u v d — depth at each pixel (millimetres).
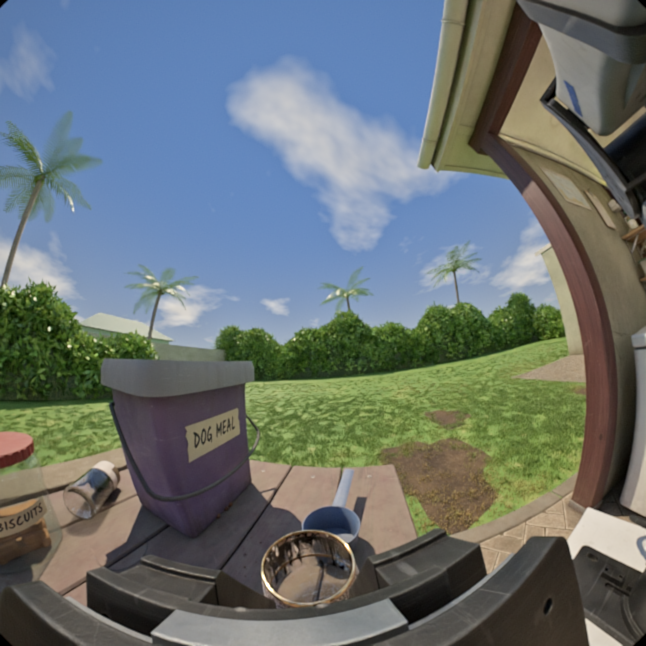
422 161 985
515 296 8868
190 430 168
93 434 963
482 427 1297
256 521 165
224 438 223
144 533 76
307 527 138
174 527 105
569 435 498
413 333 8889
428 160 956
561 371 1639
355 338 9220
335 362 9035
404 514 157
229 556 93
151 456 125
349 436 1853
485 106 387
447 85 382
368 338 9230
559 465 367
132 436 135
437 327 8618
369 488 234
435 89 440
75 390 1732
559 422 691
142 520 94
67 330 1772
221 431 221
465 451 1040
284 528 153
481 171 882
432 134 740
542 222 438
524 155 447
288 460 1379
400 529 132
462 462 919
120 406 146
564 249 359
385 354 8939
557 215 342
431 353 8454
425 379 4711
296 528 154
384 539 122
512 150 443
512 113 348
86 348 2255
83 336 2294
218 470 192
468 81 295
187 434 162
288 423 2450
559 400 959
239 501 200
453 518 477
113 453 206
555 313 5622
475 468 793
